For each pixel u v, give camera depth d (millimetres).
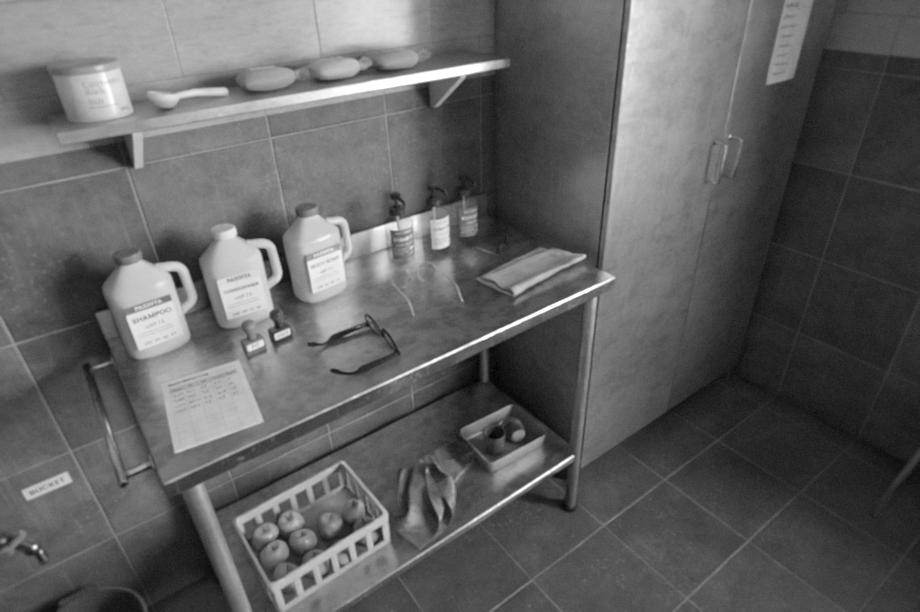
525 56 1495
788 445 2089
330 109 1376
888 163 1749
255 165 1325
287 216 1422
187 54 1156
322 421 1066
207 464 958
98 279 1228
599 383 1763
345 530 1549
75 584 1489
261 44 1229
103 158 1144
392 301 1376
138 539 1545
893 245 1811
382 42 1384
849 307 1980
